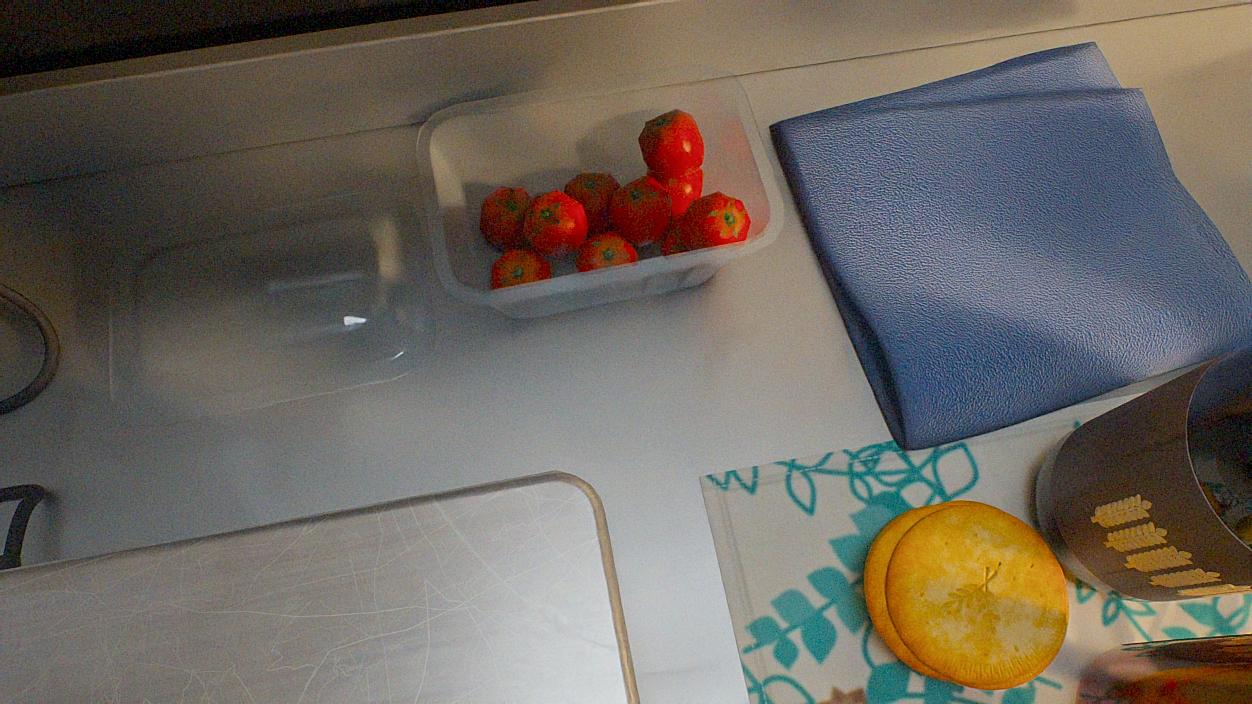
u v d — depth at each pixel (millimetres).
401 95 413
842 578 352
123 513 360
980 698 335
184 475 366
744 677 339
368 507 248
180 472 367
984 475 368
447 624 235
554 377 385
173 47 407
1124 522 295
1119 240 397
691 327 395
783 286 403
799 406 381
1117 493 296
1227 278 378
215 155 427
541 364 387
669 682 338
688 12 399
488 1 419
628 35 405
